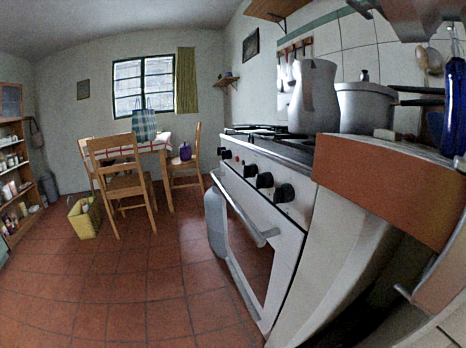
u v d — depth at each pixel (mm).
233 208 413
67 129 1648
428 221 68
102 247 1043
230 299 778
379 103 321
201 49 2041
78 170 1922
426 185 70
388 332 165
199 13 1465
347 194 147
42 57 928
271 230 323
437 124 138
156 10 1210
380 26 332
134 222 1428
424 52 176
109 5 802
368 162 120
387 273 498
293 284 285
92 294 631
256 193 414
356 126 381
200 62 2120
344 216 171
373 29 368
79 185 1993
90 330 413
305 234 281
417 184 78
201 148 2616
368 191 123
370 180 120
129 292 732
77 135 1760
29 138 1195
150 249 1116
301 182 260
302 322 254
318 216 214
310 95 263
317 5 557
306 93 263
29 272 505
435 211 63
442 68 184
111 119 1930
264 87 1318
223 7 1374
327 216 198
